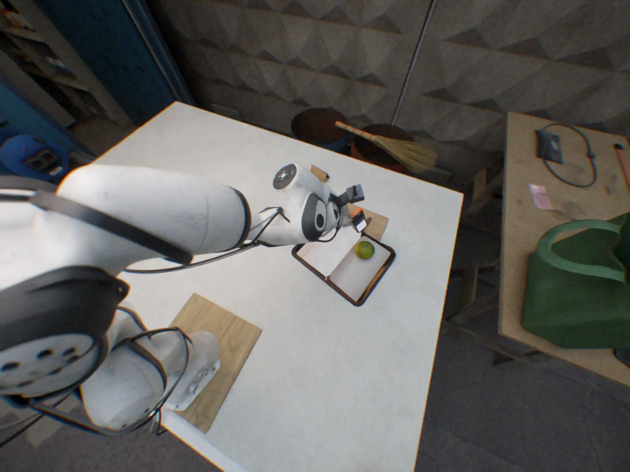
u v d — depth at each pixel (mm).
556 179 1059
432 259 897
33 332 158
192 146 1236
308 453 611
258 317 787
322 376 699
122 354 396
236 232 298
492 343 1161
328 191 538
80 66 1935
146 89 1898
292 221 456
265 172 1137
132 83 1897
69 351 179
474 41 1195
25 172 1103
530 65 1184
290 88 1870
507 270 832
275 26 1534
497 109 1400
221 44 1813
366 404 664
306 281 852
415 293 829
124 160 1181
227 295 826
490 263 1044
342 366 713
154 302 813
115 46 1636
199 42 1875
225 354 721
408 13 1212
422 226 975
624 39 986
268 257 902
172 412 655
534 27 1061
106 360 382
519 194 1014
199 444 622
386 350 735
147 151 1216
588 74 1126
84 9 1478
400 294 827
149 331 461
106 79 1969
